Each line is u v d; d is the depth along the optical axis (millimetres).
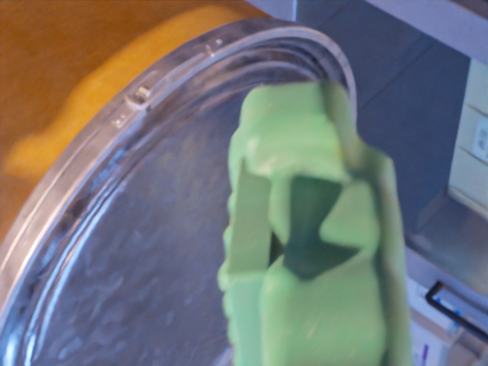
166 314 1272
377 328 132
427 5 1887
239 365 151
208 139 1145
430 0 1875
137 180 1081
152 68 1059
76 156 1013
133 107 1021
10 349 1071
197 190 1182
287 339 132
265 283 141
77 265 1076
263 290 141
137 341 1251
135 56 1077
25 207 1019
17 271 1008
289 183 158
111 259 1118
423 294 2766
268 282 141
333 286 139
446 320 2767
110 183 1054
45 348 1108
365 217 151
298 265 143
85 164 1007
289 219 150
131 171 1065
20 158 1040
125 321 1206
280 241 148
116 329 1200
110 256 1114
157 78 1032
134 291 1188
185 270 1253
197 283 1293
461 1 1847
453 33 1885
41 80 1069
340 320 133
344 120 163
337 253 146
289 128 160
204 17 1137
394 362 128
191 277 1273
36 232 1004
